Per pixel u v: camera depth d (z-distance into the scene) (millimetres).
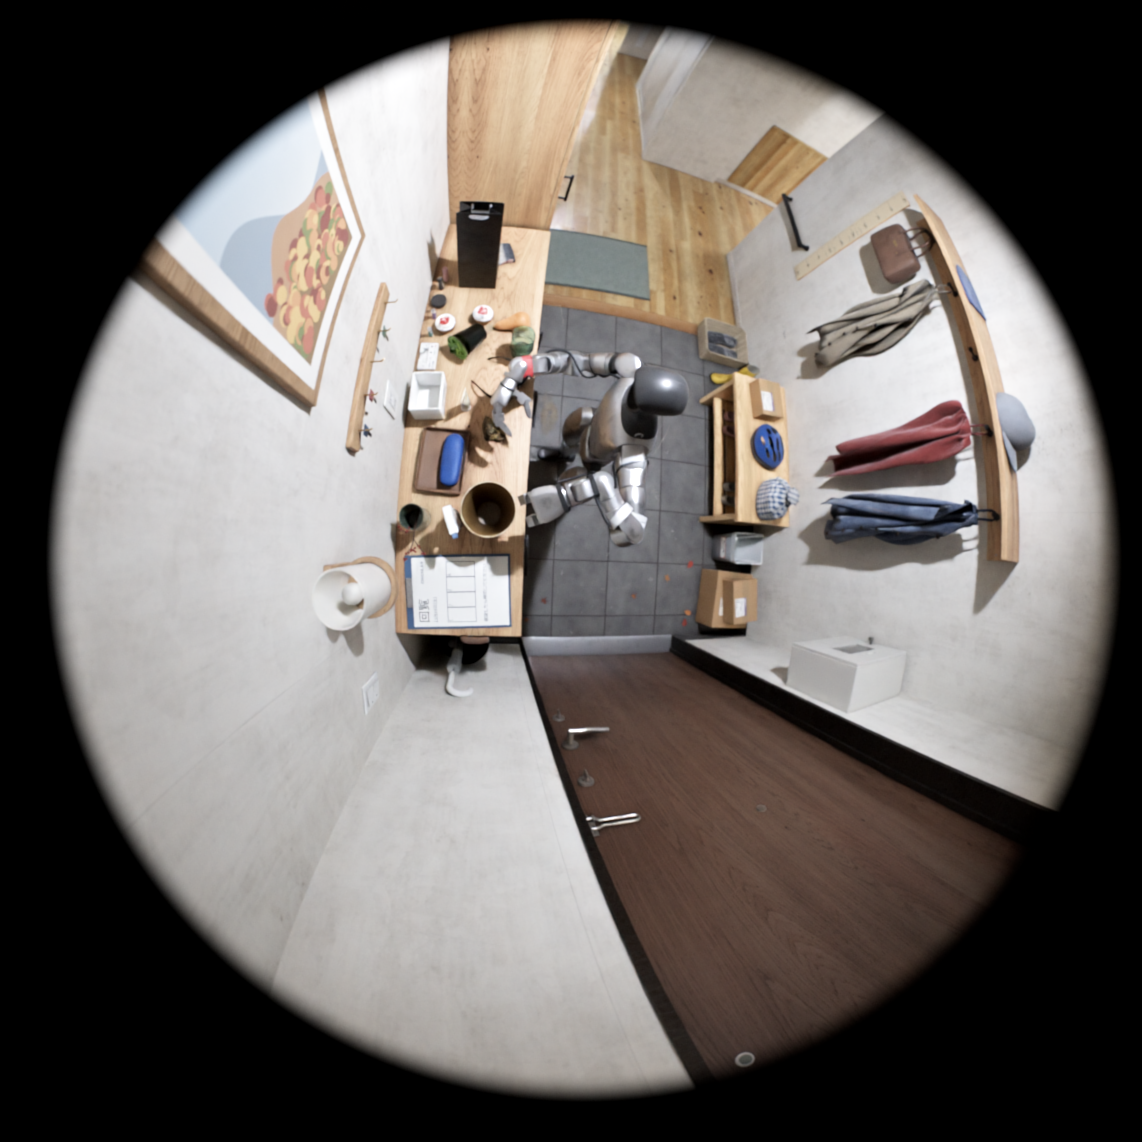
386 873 415
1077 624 443
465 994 233
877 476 1330
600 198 2007
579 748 1080
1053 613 543
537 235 1128
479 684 1326
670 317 2164
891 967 208
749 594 2025
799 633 1804
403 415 1045
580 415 1364
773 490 1714
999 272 507
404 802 611
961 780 526
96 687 98
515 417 1157
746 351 2178
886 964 219
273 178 162
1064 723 419
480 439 1136
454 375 1103
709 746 1086
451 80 405
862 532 1273
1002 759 514
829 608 1611
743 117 1380
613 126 1979
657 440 2174
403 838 508
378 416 807
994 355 658
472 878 447
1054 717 466
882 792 694
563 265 1980
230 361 247
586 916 391
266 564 383
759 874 527
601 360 992
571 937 349
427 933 320
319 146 195
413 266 807
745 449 1834
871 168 829
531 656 2040
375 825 522
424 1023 174
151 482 170
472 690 1225
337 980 192
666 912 463
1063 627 497
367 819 532
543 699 1455
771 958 322
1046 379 483
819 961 285
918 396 1064
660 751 1067
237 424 288
